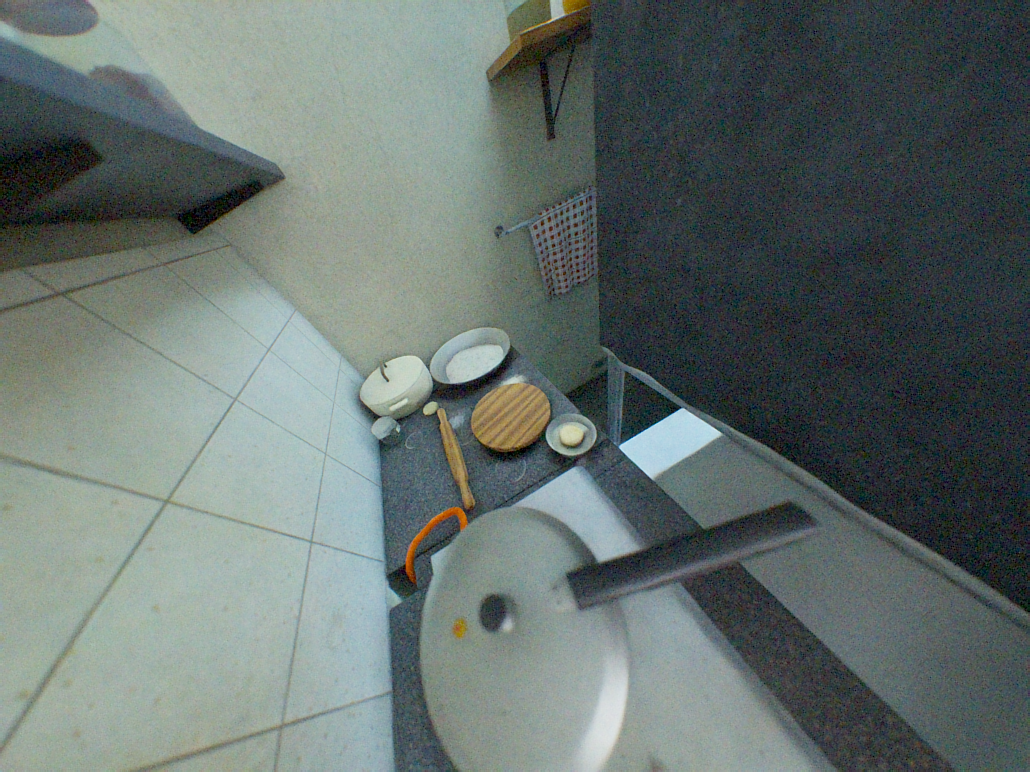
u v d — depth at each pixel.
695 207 0.326
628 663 0.283
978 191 0.173
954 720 0.525
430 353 1.072
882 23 0.170
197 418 0.351
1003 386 0.200
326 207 0.689
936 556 0.295
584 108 0.799
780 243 0.269
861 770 0.253
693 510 0.905
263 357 0.539
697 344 0.420
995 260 0.180
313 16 0.520
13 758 0.152
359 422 0.778
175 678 0.221
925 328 0.220
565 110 0.782
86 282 0.316
